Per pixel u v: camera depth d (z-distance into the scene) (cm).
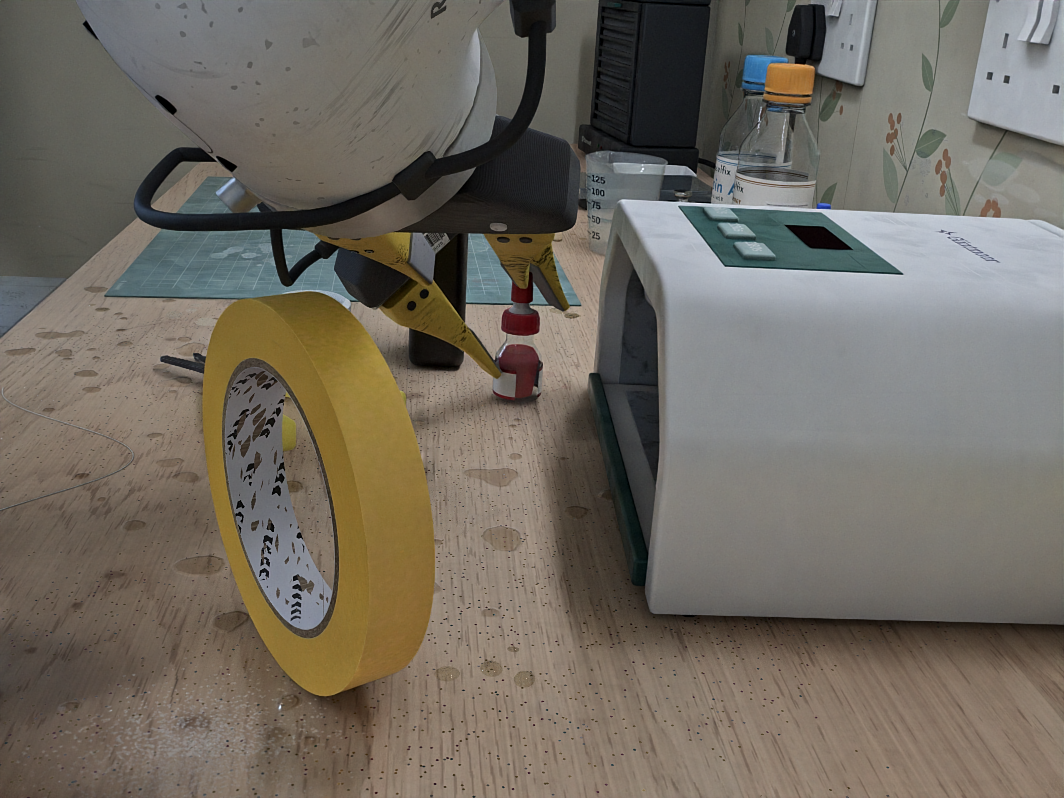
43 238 141.5
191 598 36.8
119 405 51.8
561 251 85.1
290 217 27.3
